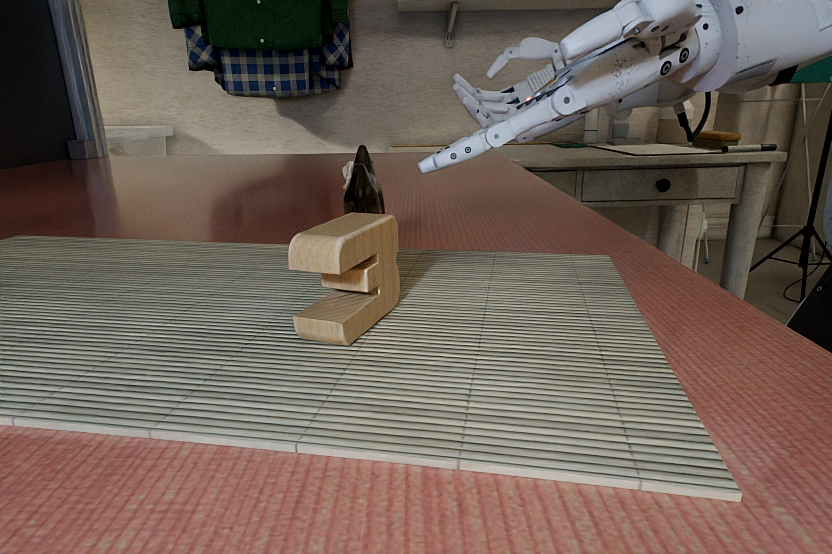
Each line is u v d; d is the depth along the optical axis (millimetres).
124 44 1744
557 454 172
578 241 437
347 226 254
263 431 186
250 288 330
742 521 149
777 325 273
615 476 162
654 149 1526
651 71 326
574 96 321
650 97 639
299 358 238
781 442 182
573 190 1451
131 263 386
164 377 224
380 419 192
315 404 202
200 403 204
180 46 1750
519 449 174
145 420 194
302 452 179
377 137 1846
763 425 191
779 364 234
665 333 265
